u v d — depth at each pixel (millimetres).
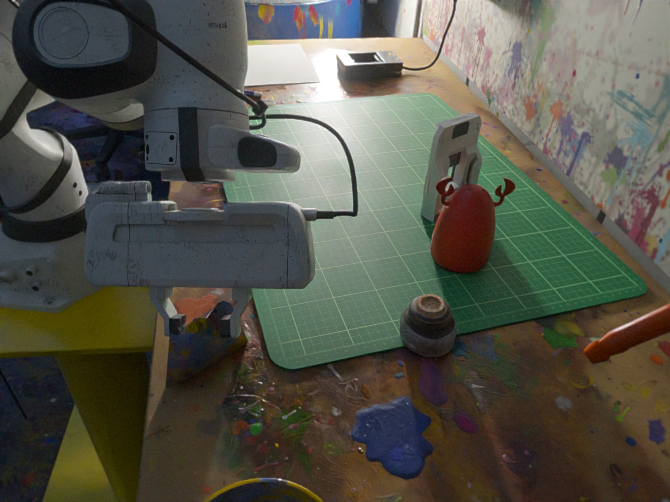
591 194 749
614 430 472
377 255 648
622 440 465
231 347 517
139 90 423
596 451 455
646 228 652
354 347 532
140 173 2400
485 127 948
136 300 828
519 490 426
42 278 794
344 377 506
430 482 428
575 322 575
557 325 571
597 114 723
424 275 623
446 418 475
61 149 726
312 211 457
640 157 652
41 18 393
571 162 787
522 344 548
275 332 544
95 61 397
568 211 746
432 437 460
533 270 637
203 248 453
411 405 484
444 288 606
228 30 425
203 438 451
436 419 474
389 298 590
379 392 494
